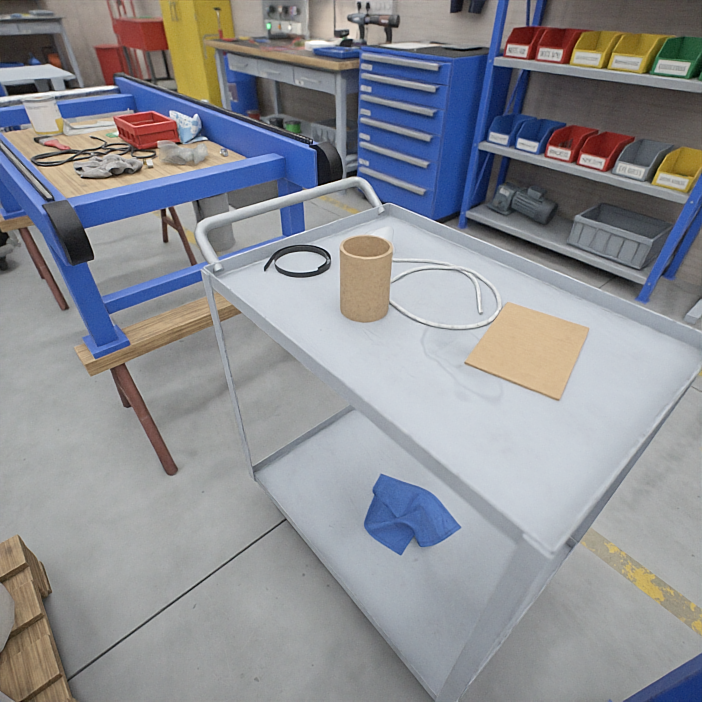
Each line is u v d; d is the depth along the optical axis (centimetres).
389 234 95.4
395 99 264.4
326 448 132.7
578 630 109.6
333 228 99.5
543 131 252.5
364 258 66.7
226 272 86.4
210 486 140.0
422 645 93.3
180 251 262.2
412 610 98.5
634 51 206.1
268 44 349.2
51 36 616.8
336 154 121.4
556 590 116.9
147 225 289.8
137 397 133.6
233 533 128.1
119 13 582.8
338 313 76.3
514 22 251.8
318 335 71.5
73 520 130.7
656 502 137.2
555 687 100.7
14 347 192.1
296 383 176.5
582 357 67.9
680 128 215.8
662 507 135.9
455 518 115.6
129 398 133.2
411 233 101.3
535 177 280.2
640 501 137.4
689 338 69.8
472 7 257.0
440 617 97.5
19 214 196.3
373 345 69.7
